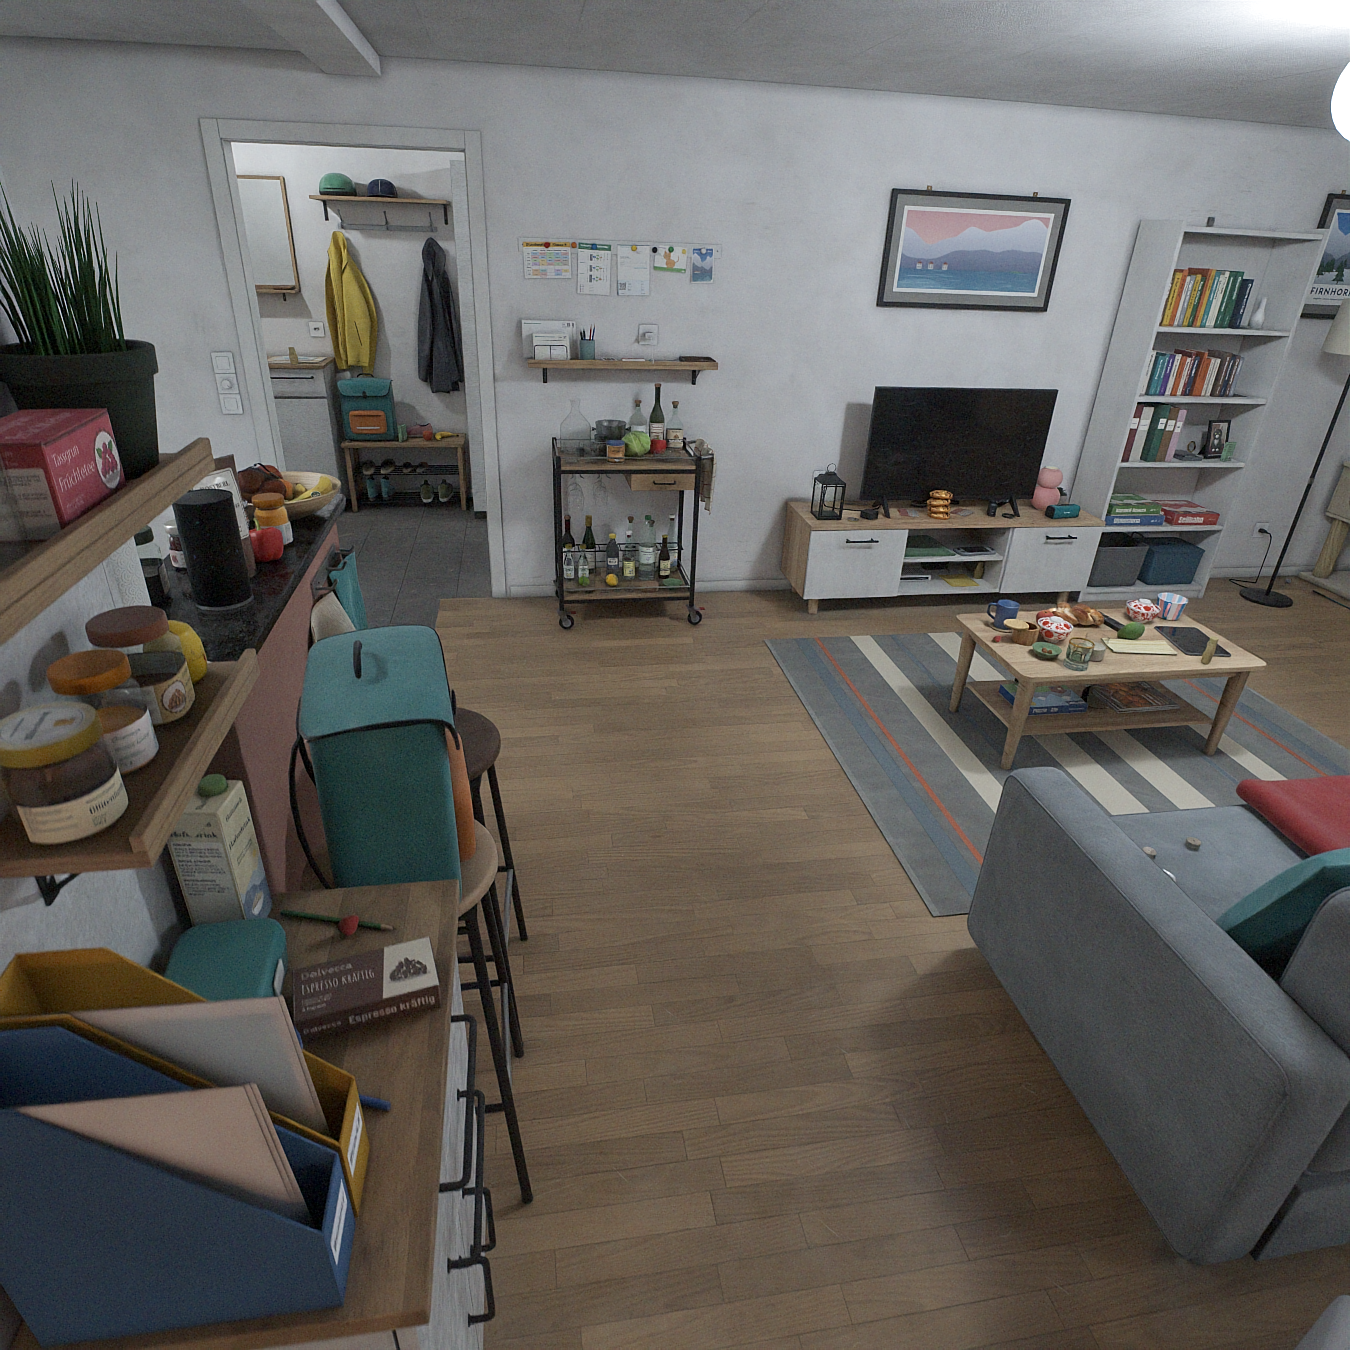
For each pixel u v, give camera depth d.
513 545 4.355
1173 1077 1.557
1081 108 3.823
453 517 5.662
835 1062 2.016
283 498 1.827
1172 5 2.192
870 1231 1.670
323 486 2.019
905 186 3.860
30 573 0.551
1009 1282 1.593
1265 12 2.204
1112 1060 1.719
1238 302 4.109
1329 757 3.322
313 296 5.349
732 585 4.651
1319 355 4.589
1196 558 4.737
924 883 2.586
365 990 0.994
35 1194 0.606
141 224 3.453
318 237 5.202
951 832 2.815
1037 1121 1.894
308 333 5.442
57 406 0.728
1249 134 3.991
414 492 5.948
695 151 3.659
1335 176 4.148
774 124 3.659
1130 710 3.294
